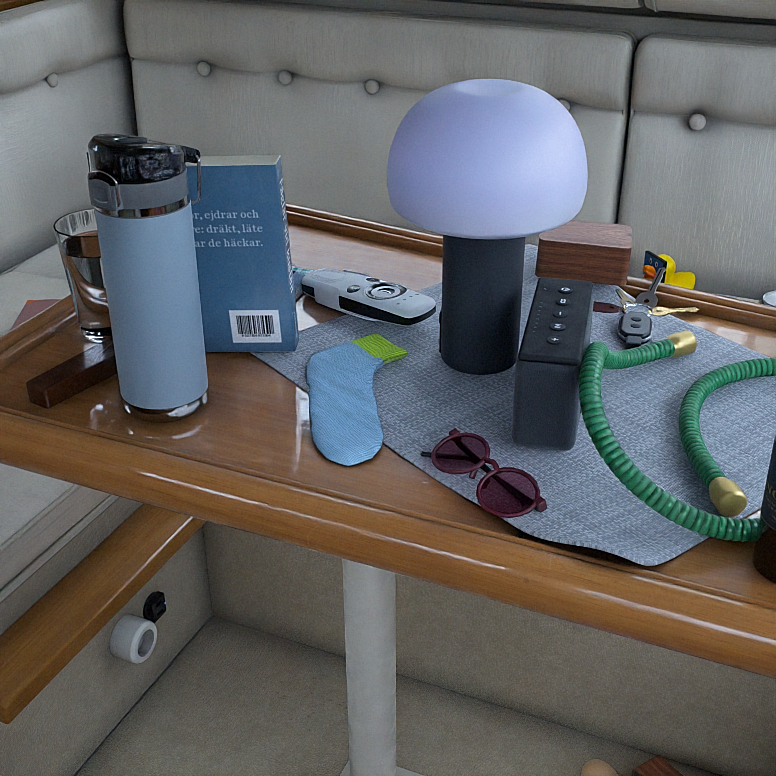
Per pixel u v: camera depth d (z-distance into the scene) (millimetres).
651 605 764
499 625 1551
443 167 924
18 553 1292
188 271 935
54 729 1453
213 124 2129
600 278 1189
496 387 1044
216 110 2116
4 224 1950
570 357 898
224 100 2101
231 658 1719
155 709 1627
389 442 960
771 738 1446
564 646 1519
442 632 1603
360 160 2029
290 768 1530
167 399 973
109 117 2171
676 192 1823
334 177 2071
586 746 1561
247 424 992
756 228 1790
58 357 1106
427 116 944
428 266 1302
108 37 2109
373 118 1987
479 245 997
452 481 907
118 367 978
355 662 1275
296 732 1587
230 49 2033
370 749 1340
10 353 1096
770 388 1039
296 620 1722
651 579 777
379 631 1246
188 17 2044
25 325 1136
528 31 1814
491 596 818
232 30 2016
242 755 1551
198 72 2120
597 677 1521
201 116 2132
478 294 1022
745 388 1039
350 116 2003
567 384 905
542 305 984
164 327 939
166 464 911
